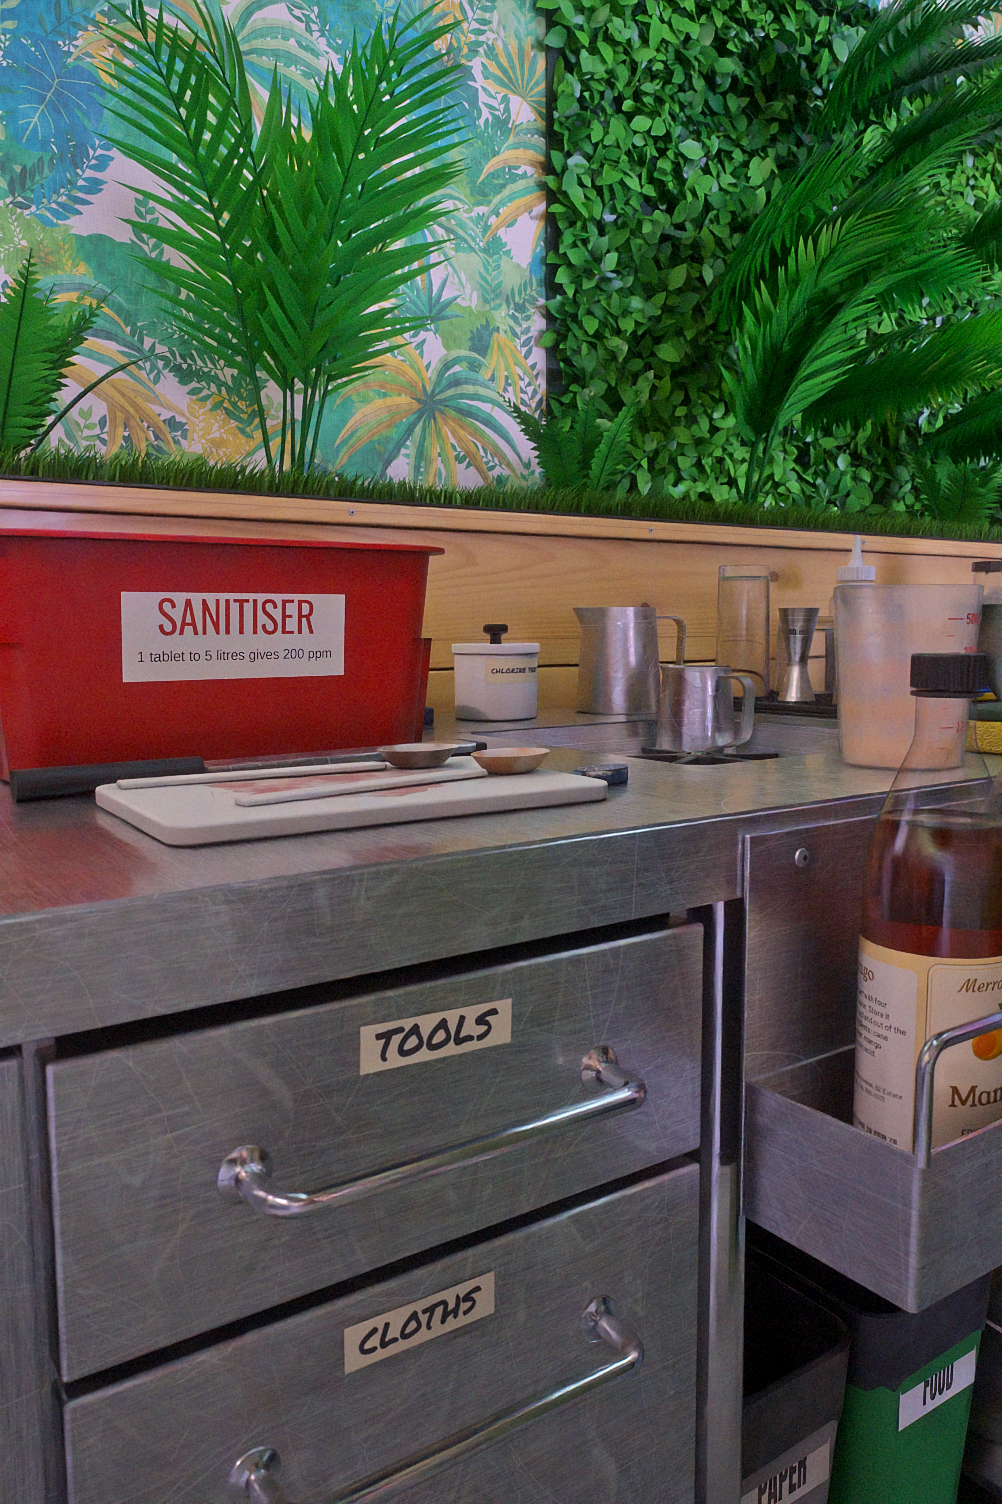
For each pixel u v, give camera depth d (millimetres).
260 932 418
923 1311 818
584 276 1624
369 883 443
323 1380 456
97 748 681
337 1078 447
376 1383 471
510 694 1090
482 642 1228
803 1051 599
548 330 1623
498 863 478
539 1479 529
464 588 1209
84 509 969
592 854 508
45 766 666
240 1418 436
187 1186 415
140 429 1325
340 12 1419
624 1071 510
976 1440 1071
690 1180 570
